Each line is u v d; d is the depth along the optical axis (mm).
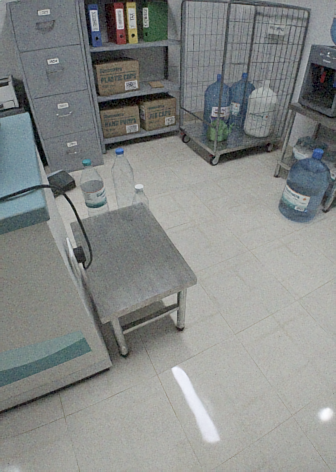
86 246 1042
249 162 2422
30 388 867
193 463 845
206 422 946
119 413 966
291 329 1226
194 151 2577
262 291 1387
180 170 2306
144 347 1166
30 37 1526
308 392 1014
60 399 995
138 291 889
